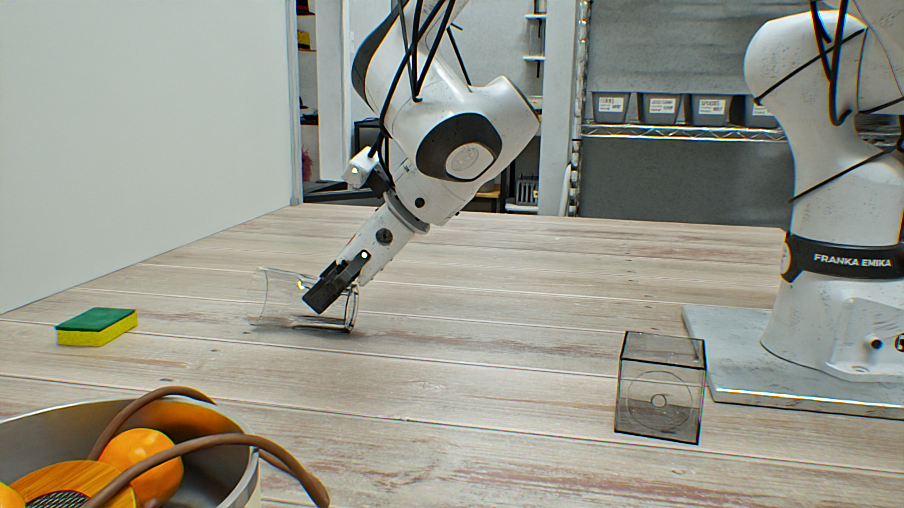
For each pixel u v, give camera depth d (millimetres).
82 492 394
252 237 1449
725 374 756
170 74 1289
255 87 1612
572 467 594
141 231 1235
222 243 1390
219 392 724
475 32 5471
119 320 875
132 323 904
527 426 665
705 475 586
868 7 646
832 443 644
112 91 1138
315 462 594
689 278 1199
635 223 1681
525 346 869
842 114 725
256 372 776
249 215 1623
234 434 448
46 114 1004
